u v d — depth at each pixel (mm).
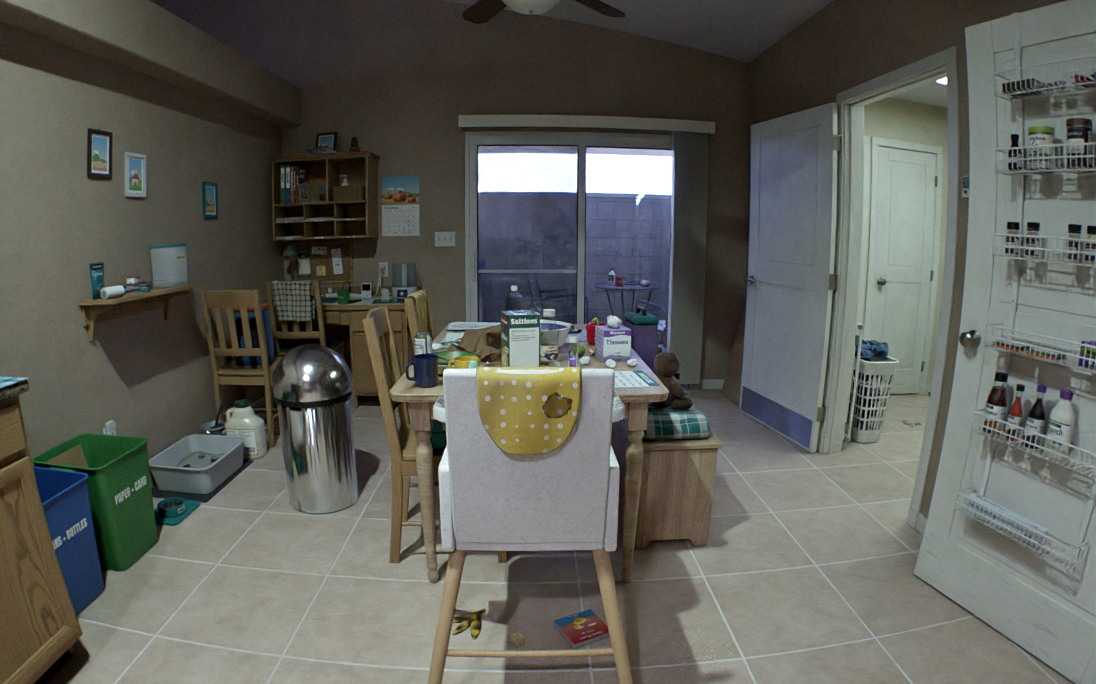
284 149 4223
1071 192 1251
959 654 1415
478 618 1780
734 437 3520
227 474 2740
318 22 4047
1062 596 1250
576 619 1766
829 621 1690
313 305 3697
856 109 2842
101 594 1657
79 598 1532
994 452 1564
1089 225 1148
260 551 2108
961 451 1700
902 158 4014
